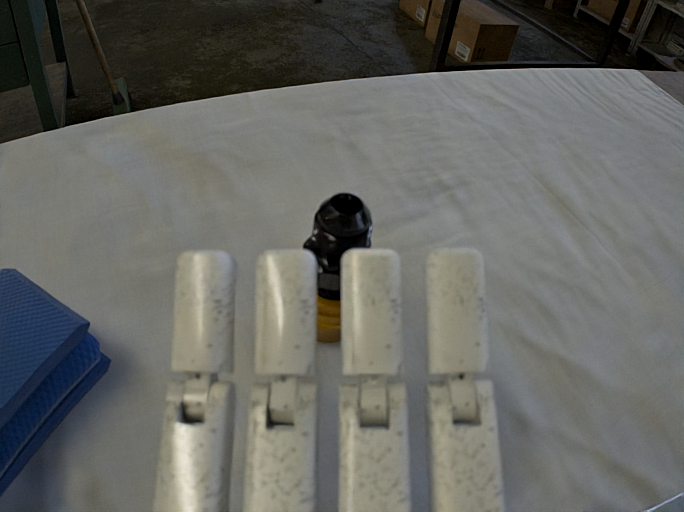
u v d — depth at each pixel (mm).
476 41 2192
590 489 149
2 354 129
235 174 247
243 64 2033
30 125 1302
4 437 119
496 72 380
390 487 89
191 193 233
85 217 214
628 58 3028
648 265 238
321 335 178
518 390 177
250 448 94
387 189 253
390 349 102
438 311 104
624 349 196
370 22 2584
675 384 185
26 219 208
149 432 150
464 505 86
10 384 123
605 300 216
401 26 2602
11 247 195
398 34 2500
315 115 296
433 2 2355
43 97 1114
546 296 213
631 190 289
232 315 110
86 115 1651
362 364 101
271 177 249
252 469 92
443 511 86
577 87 395
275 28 2369
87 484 133
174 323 105
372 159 270
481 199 257
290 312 104
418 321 196
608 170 301
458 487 88
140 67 1946
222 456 95
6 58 990
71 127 261
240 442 152
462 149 290
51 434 142
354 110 306
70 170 236
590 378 184
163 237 211
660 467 156
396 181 259
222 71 1969
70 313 145
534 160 294
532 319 203
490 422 95
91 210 218
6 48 972
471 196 258
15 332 135
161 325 180
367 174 260
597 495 148
